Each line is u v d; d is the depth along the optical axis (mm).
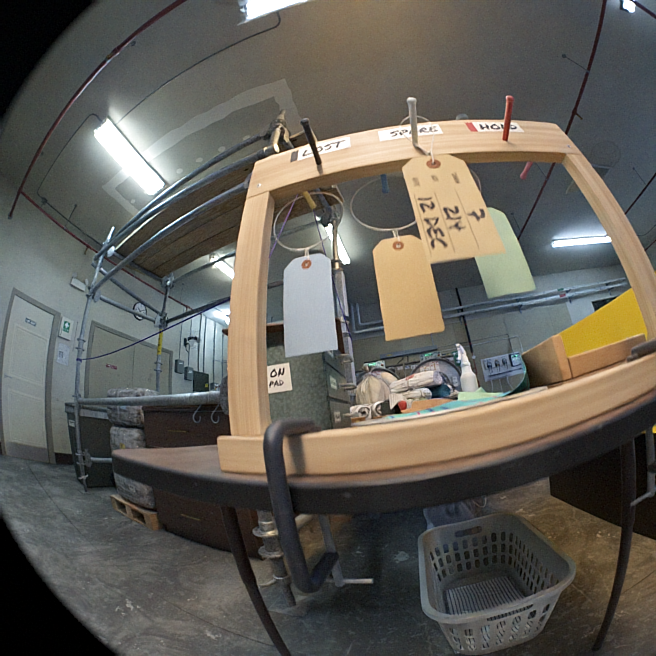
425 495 135
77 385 1246
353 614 528
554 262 5585
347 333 2010
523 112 2062
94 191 1619
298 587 104
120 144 1333
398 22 1184
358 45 1367
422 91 1872
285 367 463
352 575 817
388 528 1344
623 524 246
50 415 1252
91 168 1341
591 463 903
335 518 1578
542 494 1312
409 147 286
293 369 463
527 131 287
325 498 139
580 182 263
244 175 1734
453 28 1232
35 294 1253
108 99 831
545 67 1483
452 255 189
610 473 757
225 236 2337
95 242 2303
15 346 830
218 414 1157
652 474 143
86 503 732
